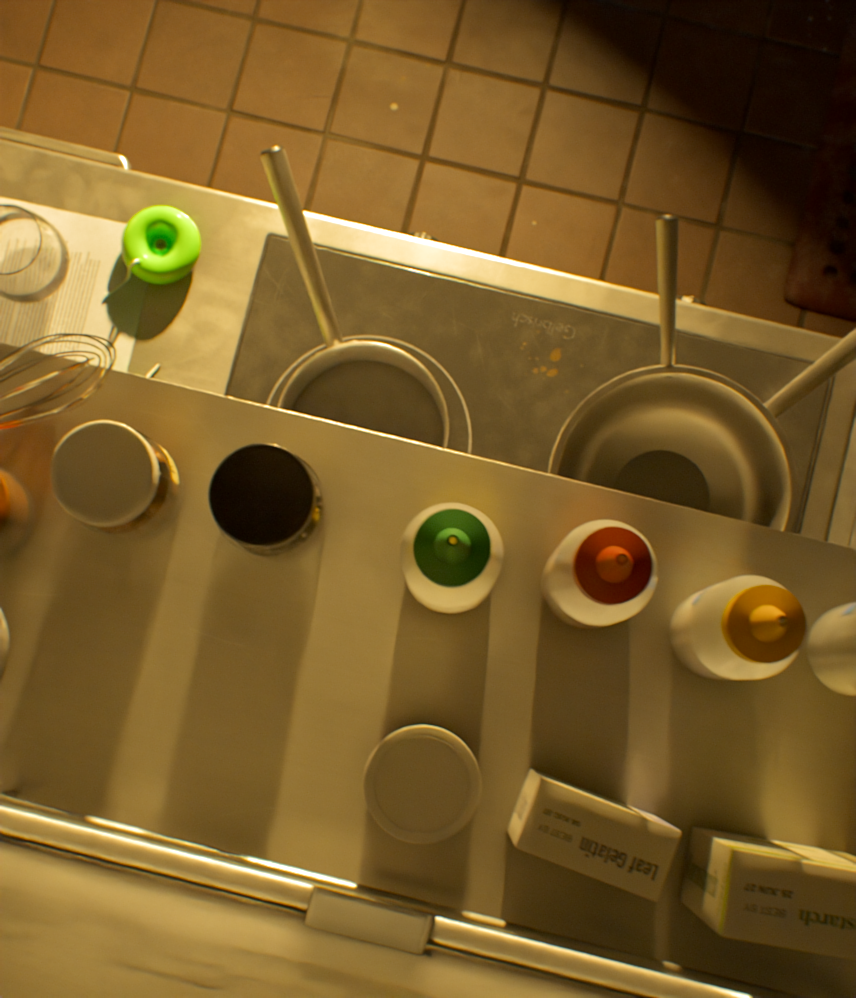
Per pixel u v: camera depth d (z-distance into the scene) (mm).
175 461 1148
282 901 1368
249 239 1697
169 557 1140
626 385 1508
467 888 1114
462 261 1692
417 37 2653
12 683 1132
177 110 2646
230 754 1125
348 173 2631
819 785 1118
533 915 1111
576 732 1124
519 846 1000
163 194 1704
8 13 2668
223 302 1691
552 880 1113
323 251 1691
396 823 1026
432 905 1066
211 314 1689
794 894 951
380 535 1140
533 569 1136
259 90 2647
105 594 1138
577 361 1675
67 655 1134
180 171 2635
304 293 1686
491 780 1121
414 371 1639
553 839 1000
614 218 2618
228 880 1368
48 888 1211
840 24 2647
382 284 1686
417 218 2621
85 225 1700
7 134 1807
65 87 2652
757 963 1106
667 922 1109
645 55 2645
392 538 1140
